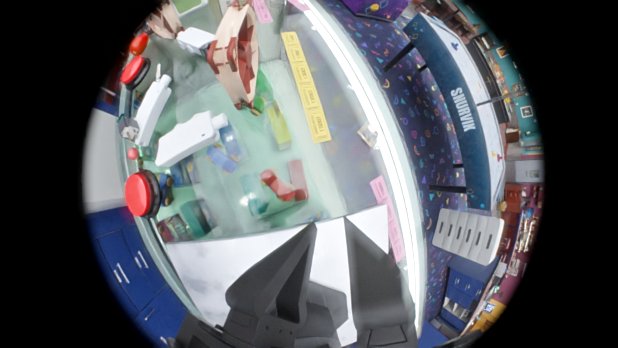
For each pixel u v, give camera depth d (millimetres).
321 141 222
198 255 171
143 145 146
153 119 148
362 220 227
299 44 211
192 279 166
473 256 868
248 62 143
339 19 1212
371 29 1313
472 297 1019
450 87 725
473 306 948
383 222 236
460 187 1038
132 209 123
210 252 176
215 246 179
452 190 1131
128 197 120
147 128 142
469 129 726
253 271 61
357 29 1264
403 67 1402
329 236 215
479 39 2361
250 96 179
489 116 750
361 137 232
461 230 1130
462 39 2564
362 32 1278
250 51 141
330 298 209
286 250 77
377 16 1247
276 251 78
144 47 113
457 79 631
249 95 175
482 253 775
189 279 164
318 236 212
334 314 212
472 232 979
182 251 165
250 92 175
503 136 3079
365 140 233
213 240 181
